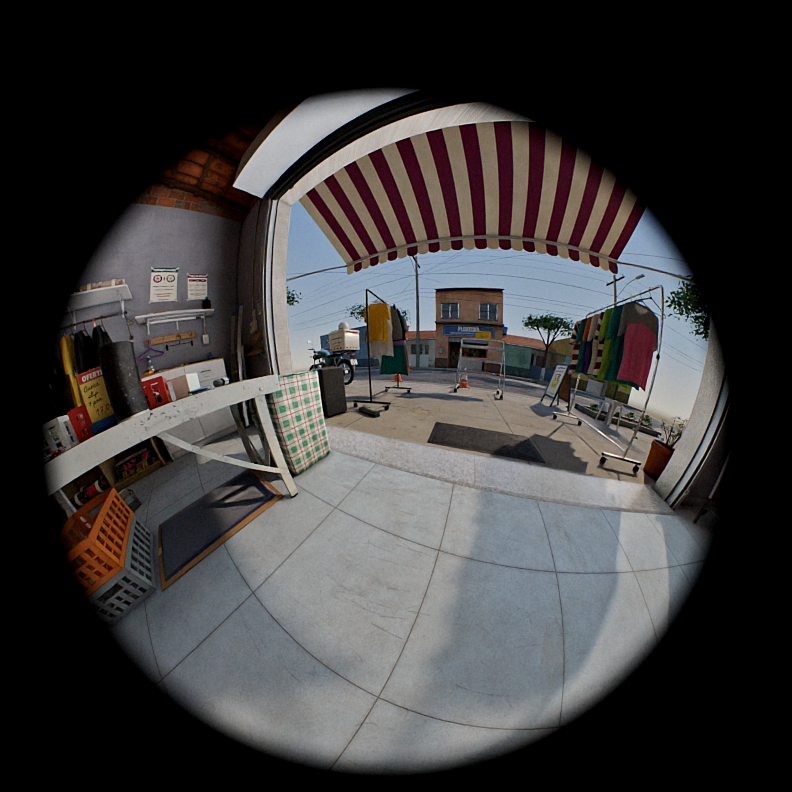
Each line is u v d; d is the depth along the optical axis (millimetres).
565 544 326
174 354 792
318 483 761
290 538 469
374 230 1176
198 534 355
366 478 803
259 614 211
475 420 1521
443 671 124
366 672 133
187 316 743
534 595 229
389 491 717
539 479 669
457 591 310
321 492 704
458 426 1366
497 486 680
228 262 868
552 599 193
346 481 781
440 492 694
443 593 312
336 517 579
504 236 824
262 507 573
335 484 759
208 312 923
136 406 128
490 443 1065
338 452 1038
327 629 222
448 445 1077
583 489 516
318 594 308
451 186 487
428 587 335
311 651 162
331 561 411
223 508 514
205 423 1074
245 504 565
